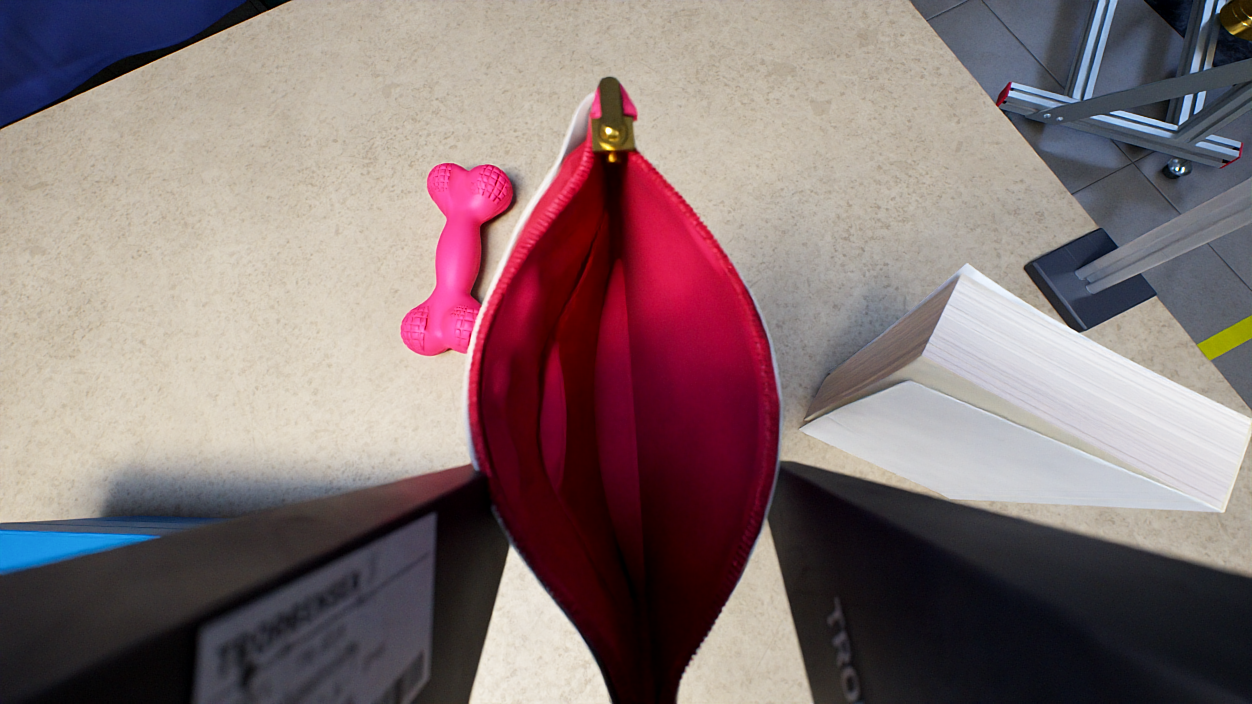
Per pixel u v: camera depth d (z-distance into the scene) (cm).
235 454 39.1
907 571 5.1
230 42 49.6
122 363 41.8
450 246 37.6
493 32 47.3
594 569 12.0
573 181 10.3
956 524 5.4
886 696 5.5
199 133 47.1
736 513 10.6
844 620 6.7
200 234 44.3
